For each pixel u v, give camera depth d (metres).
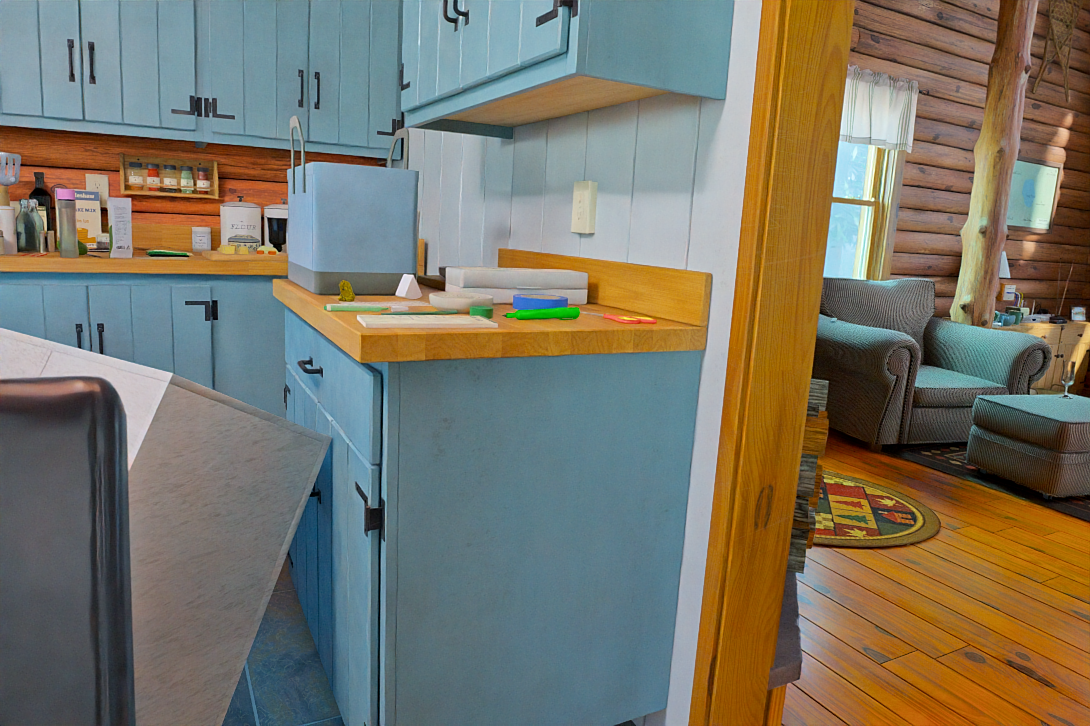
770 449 1.300
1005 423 3.301
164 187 2.760
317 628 1.586
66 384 0.310
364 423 1.125
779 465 1.319
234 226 2.788
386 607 1.145
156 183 2.736
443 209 2.553
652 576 1.401
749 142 1.201
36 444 0.296
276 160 2.979
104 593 0.295
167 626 1.109
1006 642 2.011
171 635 1.116
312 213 1.481
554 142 1.826
